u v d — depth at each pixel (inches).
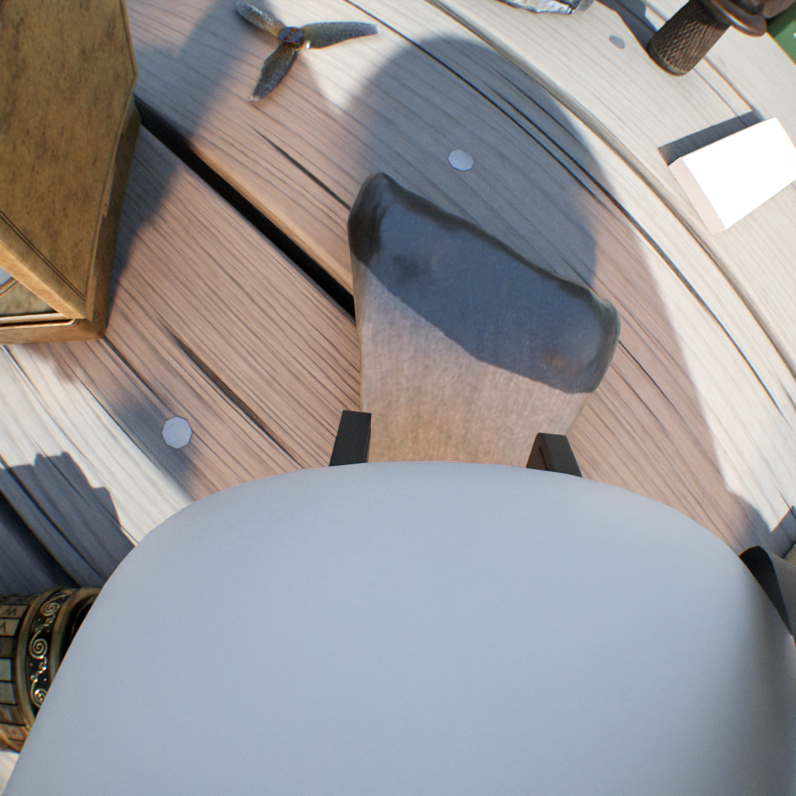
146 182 4.73
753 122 6.62
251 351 4.79
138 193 4.70
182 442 4.57
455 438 4.39
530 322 4.33
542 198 5.51
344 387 4.91
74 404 4.41
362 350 4.32
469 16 5.71
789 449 5.95
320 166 5.08
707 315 5.81
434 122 5.37
